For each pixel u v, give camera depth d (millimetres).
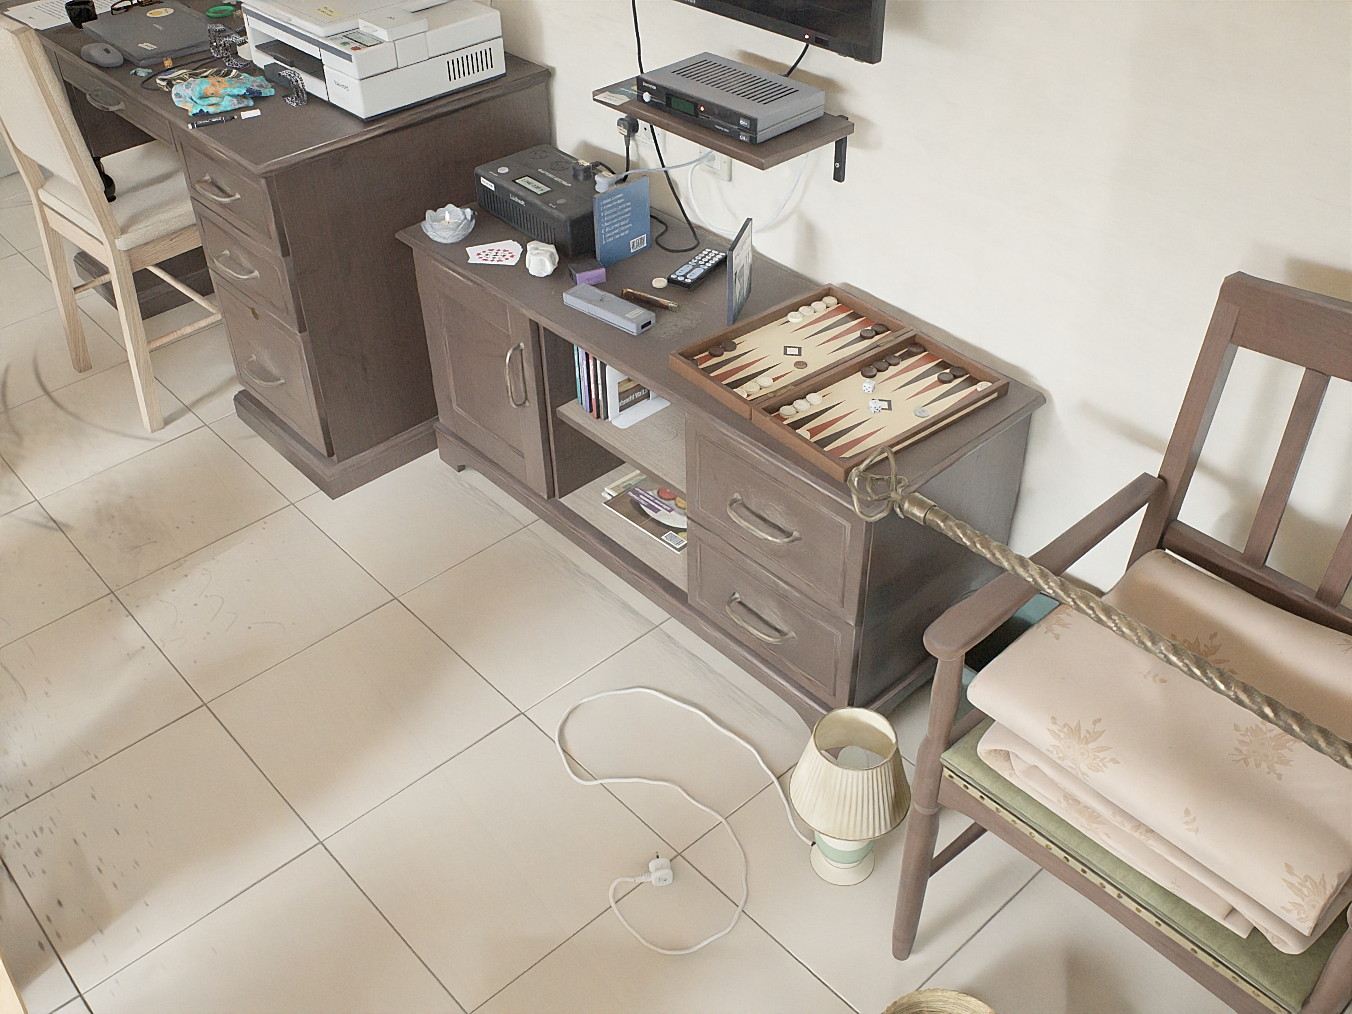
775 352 2086
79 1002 1815
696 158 2393
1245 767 1350
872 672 2060
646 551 2412
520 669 2317
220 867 1995
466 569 2533
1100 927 1874
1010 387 2003
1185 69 1602
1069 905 1905
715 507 2091
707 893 1941
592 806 2074
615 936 1886
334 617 2434
